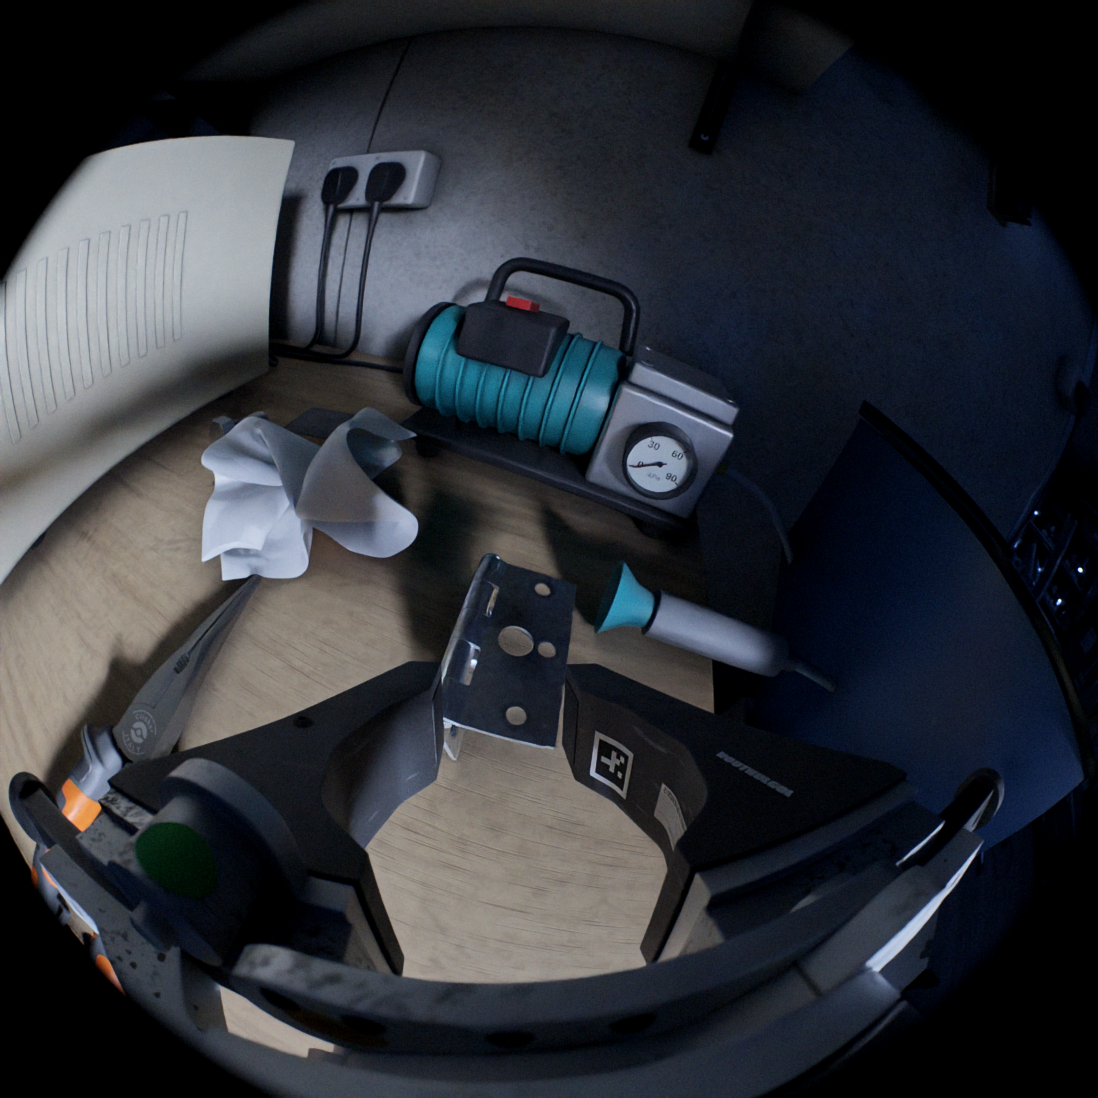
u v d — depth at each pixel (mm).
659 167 243
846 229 217
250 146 113
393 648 172
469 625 142
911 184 128
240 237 179
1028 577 1384
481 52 153
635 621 196
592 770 84
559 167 264
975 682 93
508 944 91
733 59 81
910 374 285
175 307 160
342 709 67
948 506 138
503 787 140
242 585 167
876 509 207
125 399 153
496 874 112
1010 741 58
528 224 314
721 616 196
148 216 80
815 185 197
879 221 189
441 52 149
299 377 352
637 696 84
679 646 199
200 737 108
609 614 187
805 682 247
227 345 239
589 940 97
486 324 214
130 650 114
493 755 149
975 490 318
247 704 128
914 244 183
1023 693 60
